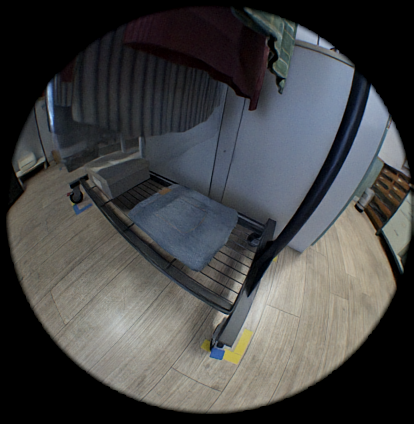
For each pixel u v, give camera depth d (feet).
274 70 0.463
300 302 1.330
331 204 1.371
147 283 1.364
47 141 3.027
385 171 2.884
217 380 0.620
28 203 1.572
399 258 1.295
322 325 1.005
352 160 0.956
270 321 1.160
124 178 1.648
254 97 1.015
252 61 0.574
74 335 0.562
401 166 2.100
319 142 1.123
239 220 1.719
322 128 1.017
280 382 0.521
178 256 1.037
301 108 1.033
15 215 1.126
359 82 0.174
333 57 0.417
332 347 0.692
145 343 0.833
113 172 1.529
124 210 2.197
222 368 0.734
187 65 0.351
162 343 0.878
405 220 1.344
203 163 2.177
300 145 1.278
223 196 2.330
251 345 0.942
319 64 0.585
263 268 1.033
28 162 2.074
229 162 1.928
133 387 0.392
